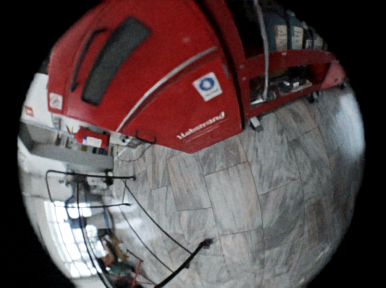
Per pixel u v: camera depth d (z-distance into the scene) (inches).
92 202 83.82
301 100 15.23
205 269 21.63
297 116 16.57
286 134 18.64
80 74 2.89
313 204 10.43
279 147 19.57
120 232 59.88
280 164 18.93
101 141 28.20
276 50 4.88
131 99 8.45
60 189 44.46
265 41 3.50
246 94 12.18
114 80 5.62
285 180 17.50
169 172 36.62
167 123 14.39
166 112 12.15
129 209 50.39
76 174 22.06
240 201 22.94
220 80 8.97
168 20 2.46
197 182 30.31
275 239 14.45
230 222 22.94
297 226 11.73
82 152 48.25
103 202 95.18
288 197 16.06
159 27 2.88
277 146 19.91
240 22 5.17
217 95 11.19
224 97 11.70
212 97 11.41
